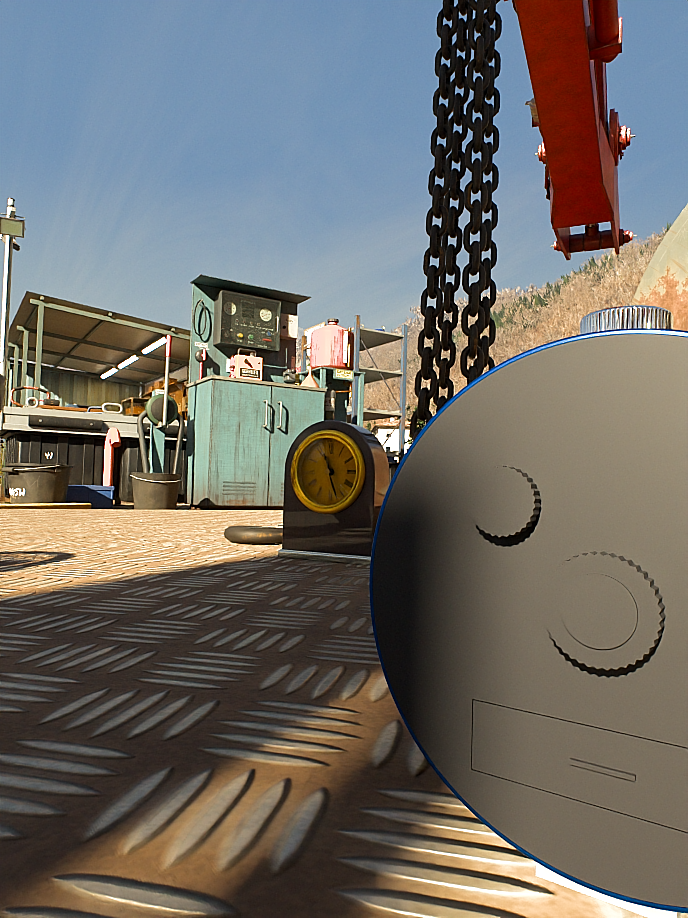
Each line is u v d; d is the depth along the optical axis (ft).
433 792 0.552
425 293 3.096
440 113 3.077
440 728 0.476
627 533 0.410
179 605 1.349
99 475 13.127
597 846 0.411
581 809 0.417
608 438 0.419
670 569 0.395
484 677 0.459
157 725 0.685
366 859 0.450
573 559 0.412
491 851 0.464
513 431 0.456
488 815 0.452
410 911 0.396
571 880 0.419
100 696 0.771
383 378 18.710
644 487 0.405
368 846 0.466
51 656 0.937
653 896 0.391
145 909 0.391
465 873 0.437
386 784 0.564
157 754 0.612
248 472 12.447
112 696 0.772
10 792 0.530
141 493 10.806
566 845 0.422
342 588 1.634
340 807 0.521
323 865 0.441
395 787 0.559
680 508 0.393
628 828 0.401
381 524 0.514
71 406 16.415
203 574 1.810
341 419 14.633
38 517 4.156
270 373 14.237
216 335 13.371
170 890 0.409
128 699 0.763
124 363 37.958
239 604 1.379
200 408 12.634
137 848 0.455
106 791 0.537
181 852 0.452
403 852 0.460
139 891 0.407
